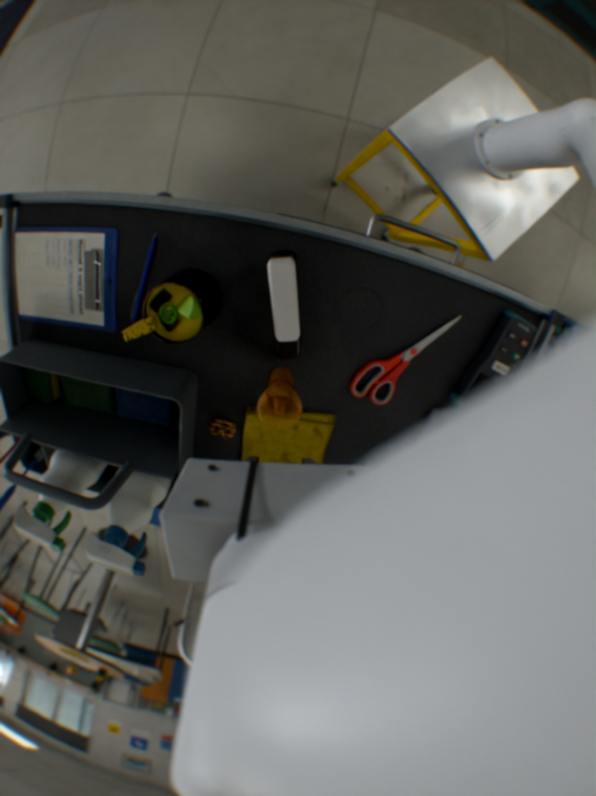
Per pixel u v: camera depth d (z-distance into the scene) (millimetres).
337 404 542
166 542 173
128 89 921
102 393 522
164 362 510
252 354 502
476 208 488
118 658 2186
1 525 2431
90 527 2234
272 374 501
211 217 406
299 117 1021
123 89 918
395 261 430
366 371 500
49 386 495
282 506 183
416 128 428
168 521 168
